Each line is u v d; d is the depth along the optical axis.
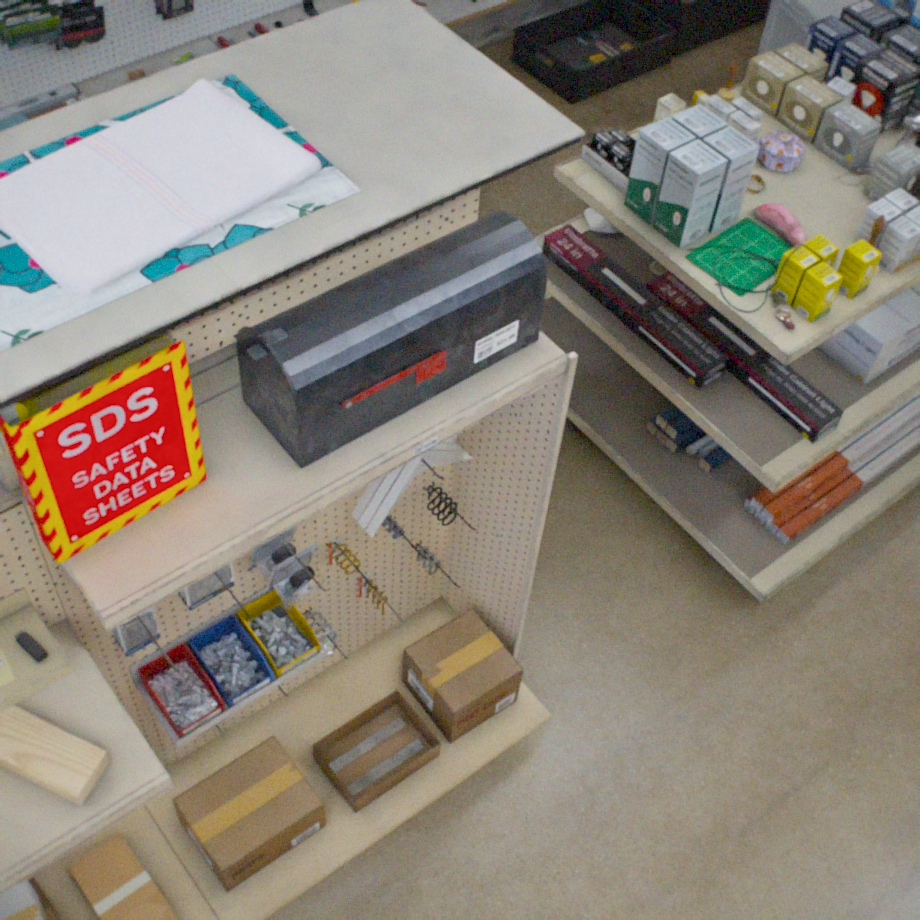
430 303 1.836
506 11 4.783
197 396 1.945
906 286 2.828
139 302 1.470
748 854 2.783
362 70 1.809
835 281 2.625
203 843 2.474
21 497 1.808
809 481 3.219
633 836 2.797
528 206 4.210
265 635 2.442
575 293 3.220
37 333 1.426
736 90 3.269
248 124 1.665
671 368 3.068
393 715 2.824
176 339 1.806
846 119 3.017
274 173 1.613
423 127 1.727
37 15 3.636
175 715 2.325
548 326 3.629
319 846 2.617
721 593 3.241
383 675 2.893
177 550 1.756
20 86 3.954
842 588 3.274
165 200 1.567
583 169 3.000
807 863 2.776
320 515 2.406
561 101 4.625
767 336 2.661
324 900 2.660
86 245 1.504
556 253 3.258
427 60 1.836
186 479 1.803
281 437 1.861
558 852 2.763
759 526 3.204
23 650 1.932
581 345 3.587
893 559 3.345
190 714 2.332
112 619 1.691
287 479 1.849
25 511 1.833
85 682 2.004
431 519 2.728
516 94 1.793
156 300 1.474
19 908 2.264
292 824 2.512
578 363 3.540
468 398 1.976
